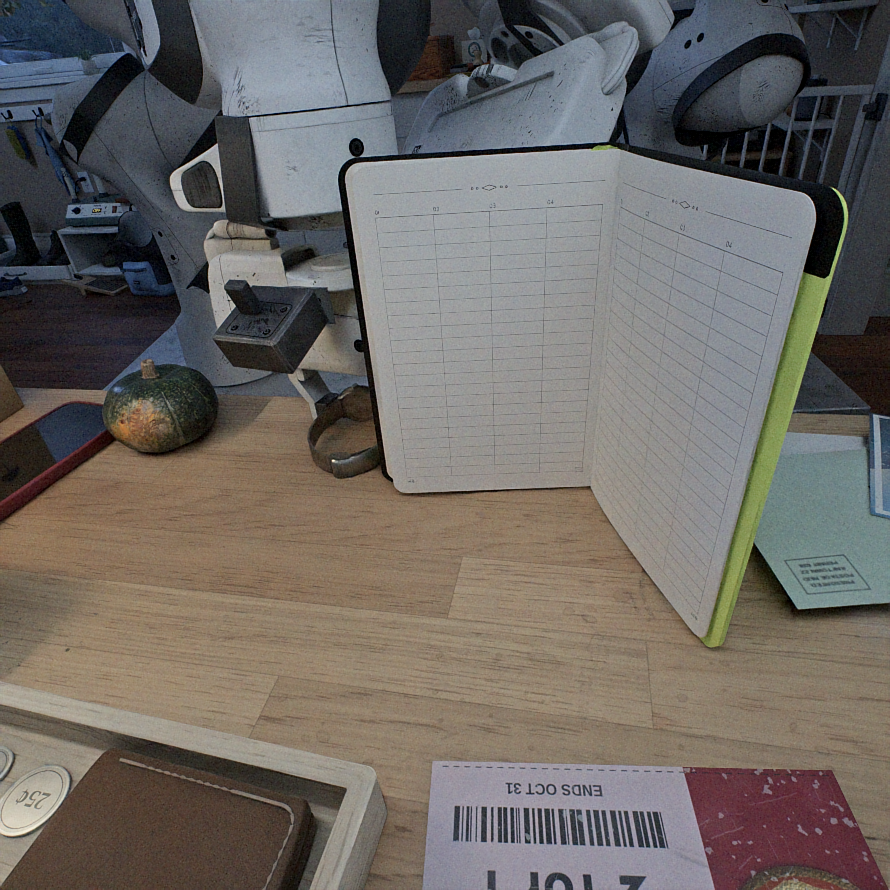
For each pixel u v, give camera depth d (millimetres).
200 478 382
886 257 1954
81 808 190
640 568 289
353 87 279
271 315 298
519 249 269
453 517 331
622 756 215
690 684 236
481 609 276
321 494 358
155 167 716
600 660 248
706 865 184
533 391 308
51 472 386
